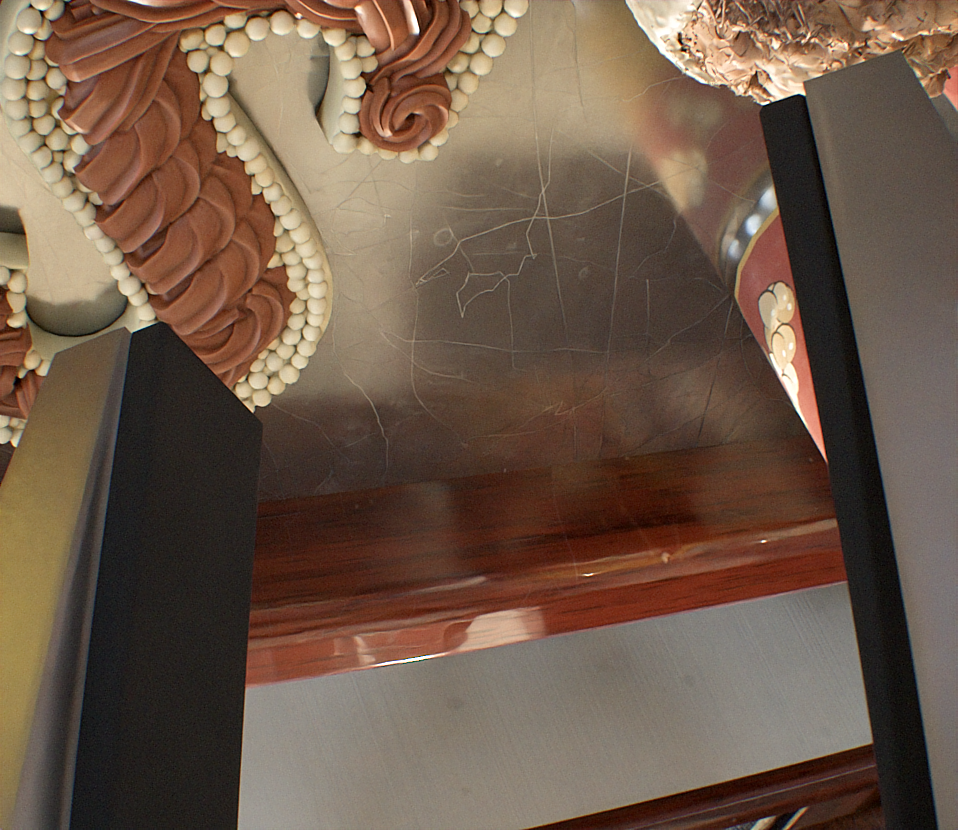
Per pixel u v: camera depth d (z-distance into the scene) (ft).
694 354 1.455
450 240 1.215
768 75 0.864
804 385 1.275
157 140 0.969
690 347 1.443
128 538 0.203
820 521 1.569
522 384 1.397
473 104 1.110
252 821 1.770
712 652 2.106
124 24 0.890
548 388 1.416
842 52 0.825
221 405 0.234
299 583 1.353
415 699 1.936
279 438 1.335
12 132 0.937
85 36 0.888
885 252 0.168
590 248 1.282
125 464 0.211
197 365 0.230
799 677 2.117
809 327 0.173
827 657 2.152
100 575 0.202
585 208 1.241
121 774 0.185
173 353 0.225
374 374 1.313
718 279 1.376
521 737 1.941
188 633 0.208
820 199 0.182
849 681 2.135
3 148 0.988
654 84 1.157
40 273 1.088
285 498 1.406
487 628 1.444
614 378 1.440
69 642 0.193
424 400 1.365
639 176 1.233
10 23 0.883
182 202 1.024
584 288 1.321
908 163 0.175
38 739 0.182
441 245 1.216
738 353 1.479
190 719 0.202
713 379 1.499
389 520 1.423
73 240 1.075
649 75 1.147
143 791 0.188
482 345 1.333
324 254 1.136
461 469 1.469
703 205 1.289
